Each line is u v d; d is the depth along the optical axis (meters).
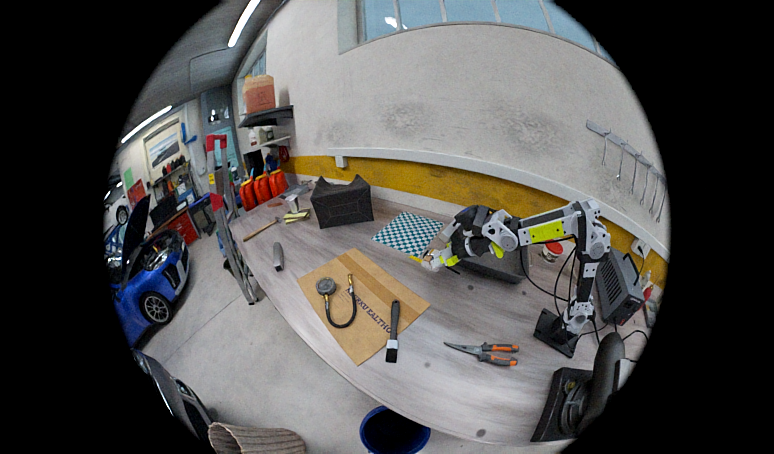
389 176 1.097
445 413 0.243
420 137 0.846
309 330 0.466
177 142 1.649
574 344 0.254
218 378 0.627
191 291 1.376
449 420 0.223
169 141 1.409
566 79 0.244
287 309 0.526
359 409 0.729
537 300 0.462
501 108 0.535
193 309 1.152
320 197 0.829
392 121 0.881
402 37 0.534
